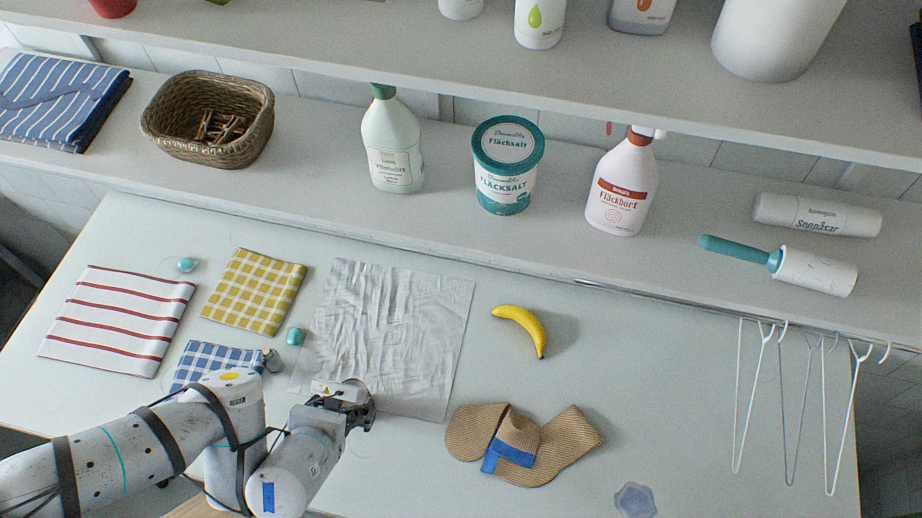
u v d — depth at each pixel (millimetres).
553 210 1024
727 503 1257
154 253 1601
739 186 1039
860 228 949
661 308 1483
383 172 1006
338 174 1074
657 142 1069
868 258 962
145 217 1660
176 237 1624
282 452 988
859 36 722
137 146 1120
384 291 1524
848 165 1007
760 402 1361
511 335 1458
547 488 1281
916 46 702
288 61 736
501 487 1284
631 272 961
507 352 1436
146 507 2146
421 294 1517
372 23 756
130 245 1615
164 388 1413
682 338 1442
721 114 666
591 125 1074
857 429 1813
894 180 1009
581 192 1041
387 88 868
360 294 1522
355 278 1545
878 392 1601
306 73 1142
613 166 883
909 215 1001
